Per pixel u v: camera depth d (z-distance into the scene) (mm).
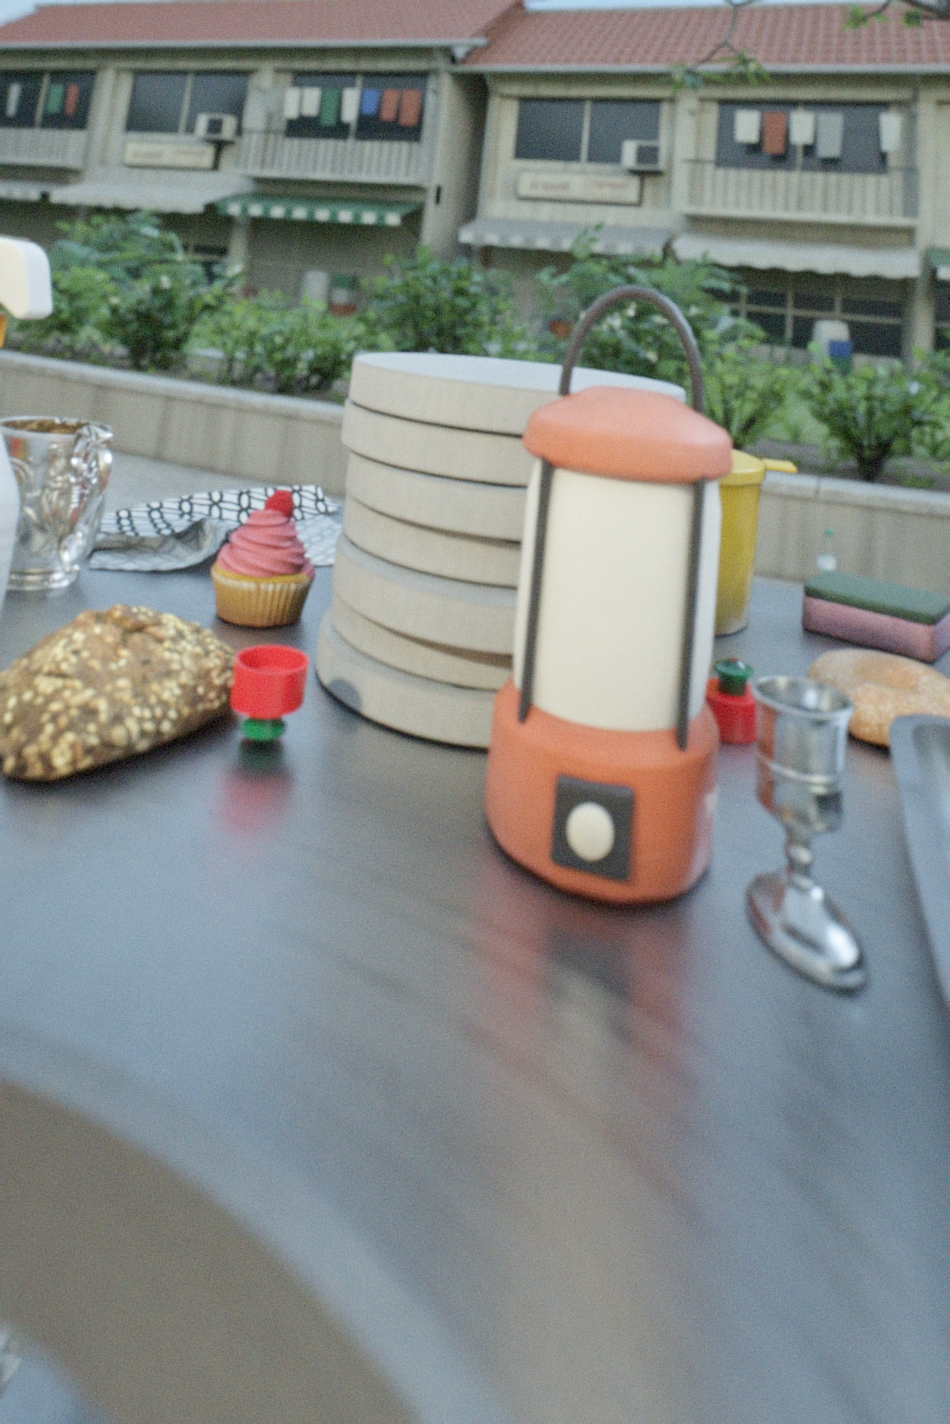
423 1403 238
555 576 367
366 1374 242
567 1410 237
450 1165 258
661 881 333
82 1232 268
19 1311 271
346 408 529
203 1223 258
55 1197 272
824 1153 280
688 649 353
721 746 458
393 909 318
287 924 309
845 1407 250
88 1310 265
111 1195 267
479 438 459
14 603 552
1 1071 284
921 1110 298
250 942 303
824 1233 267
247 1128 263
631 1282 250
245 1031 280
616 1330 245
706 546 372
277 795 376
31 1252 272
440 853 348
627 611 353
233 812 362
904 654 611
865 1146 285
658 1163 266
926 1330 264
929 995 329
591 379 552
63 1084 278
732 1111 280
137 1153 267
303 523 820
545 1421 236
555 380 517
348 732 437
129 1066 275
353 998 288
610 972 305
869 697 481
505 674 442
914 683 505
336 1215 251
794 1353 252
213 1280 256
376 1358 242
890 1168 283
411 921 314
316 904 318
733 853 369
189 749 405
